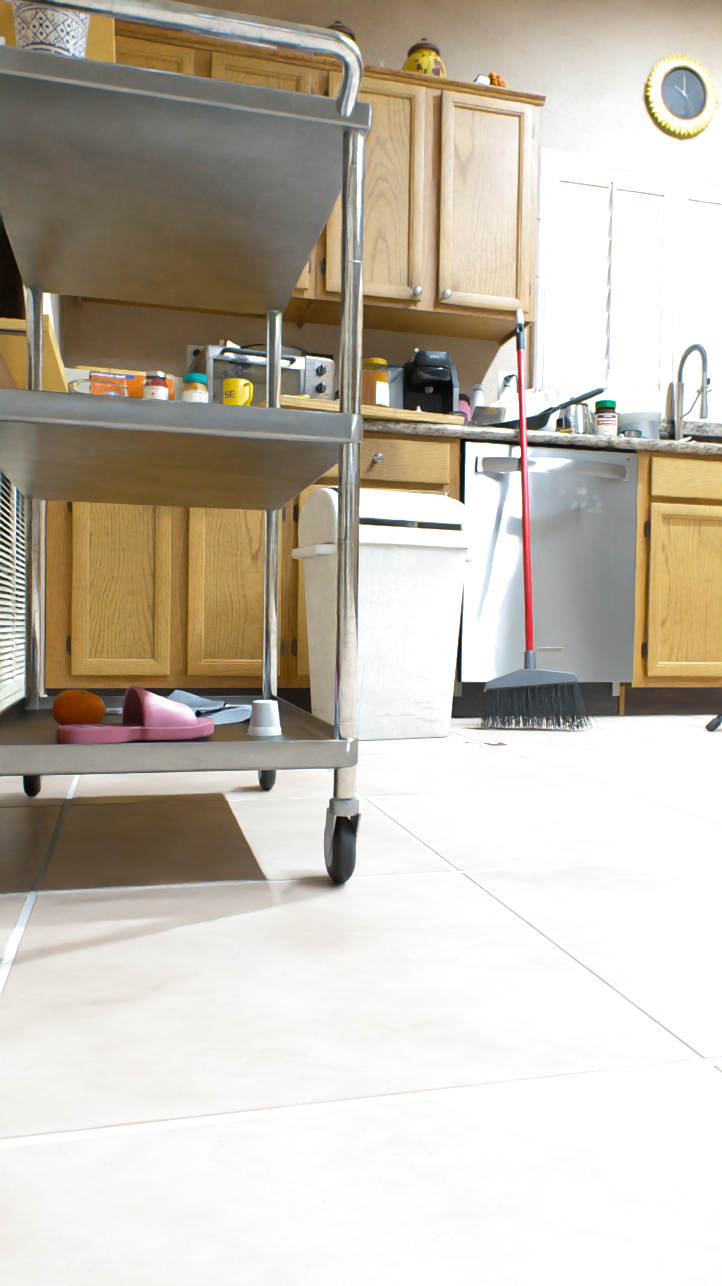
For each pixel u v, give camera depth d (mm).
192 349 3189
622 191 3541
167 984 717
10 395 886
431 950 802
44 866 1063
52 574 2522
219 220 1190
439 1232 428
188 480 1239
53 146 1011
